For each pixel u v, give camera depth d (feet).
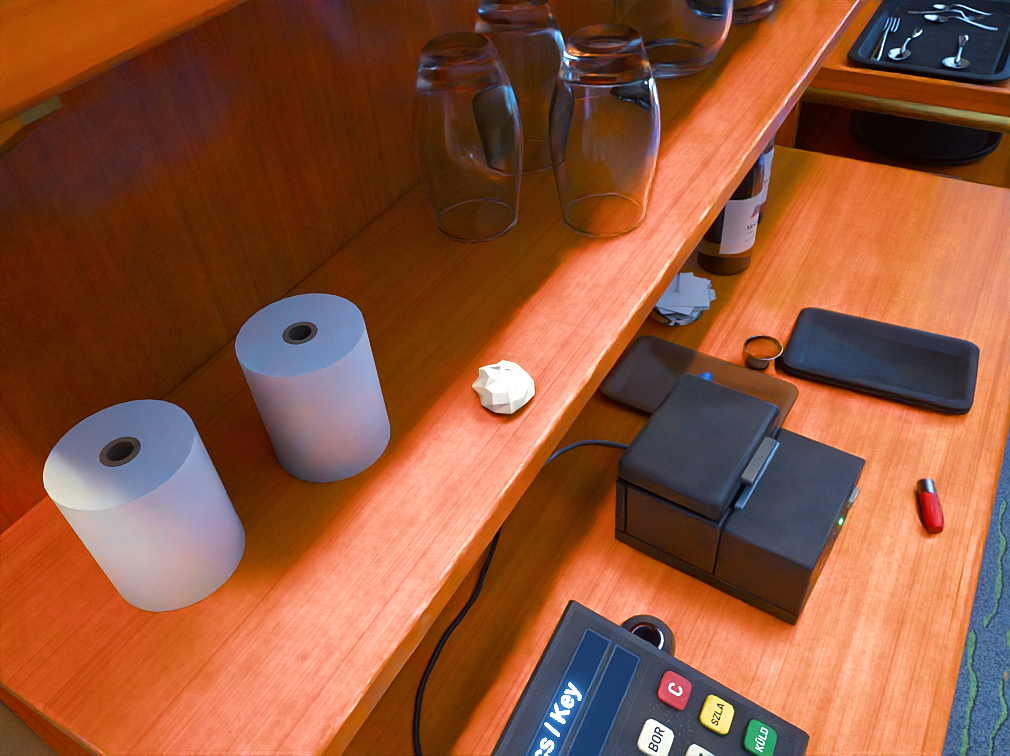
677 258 1.927
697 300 3.541
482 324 1.779
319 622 1.281
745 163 2.219
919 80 4.799
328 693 1.195
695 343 3.493
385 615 1.281
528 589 2.688
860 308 3.579
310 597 1.315
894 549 2.695
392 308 1.843
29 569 1.396
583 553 2.773
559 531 2.845
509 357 1.695
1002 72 4.791
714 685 2.218
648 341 3.456
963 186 4.207
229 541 1.336
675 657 2.481
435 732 2.369
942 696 2.343
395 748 2.345
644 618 2.379
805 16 2.871
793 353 3.307
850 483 2.504
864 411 3.143
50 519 1.472
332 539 1.394
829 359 3.314
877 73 4.901
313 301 1.448
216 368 1.739
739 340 3.487
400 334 1.775
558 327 1.753
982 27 5.378
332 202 1.964
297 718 1.172
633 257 1.916
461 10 2.179
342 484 1.481
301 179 1.849
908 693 2.350
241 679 1.221
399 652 1.259
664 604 2.612
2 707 1.638
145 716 1.191
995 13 5.545
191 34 1.492
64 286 1.424
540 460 1.540
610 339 1.713
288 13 1.672
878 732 2.278
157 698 1.209
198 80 1.534
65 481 1.180
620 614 2.598
